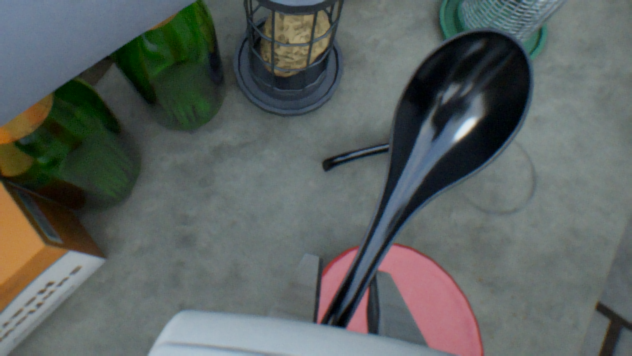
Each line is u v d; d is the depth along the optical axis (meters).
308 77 0.540
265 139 0.523
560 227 0.481
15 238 0.351
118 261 0.480
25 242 0.350
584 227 0.481
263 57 0.513
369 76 0.549
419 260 0.360
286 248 0.480
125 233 0.490
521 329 0.449
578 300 0.457
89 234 0.491
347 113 0.532
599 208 0.488
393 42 0.564
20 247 0.348
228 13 0.586
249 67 0.532
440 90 0.248
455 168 0.240
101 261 0.469
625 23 0.566
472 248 0.476
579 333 0.448
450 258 0.473
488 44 0.229
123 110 0.541
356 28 0.573
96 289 0.471
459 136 0.246
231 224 0.490
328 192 0.500
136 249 0.484
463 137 0.245
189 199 0.501
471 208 0.490
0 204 0.361
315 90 0.533
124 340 0.454
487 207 0.490
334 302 0.228
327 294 0.354
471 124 0.244
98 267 0.475
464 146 0.243
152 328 0.457
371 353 0.060
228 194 0.502
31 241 0.350
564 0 0.455
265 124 0.530
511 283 0.463
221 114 0.536
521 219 0.485
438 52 0.233
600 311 1.134
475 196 0.495
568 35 0.562
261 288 0.467
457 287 0.353
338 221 0.489
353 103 0.537
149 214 0.497
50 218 0.409
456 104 0.248
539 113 0.527
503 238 0.479
